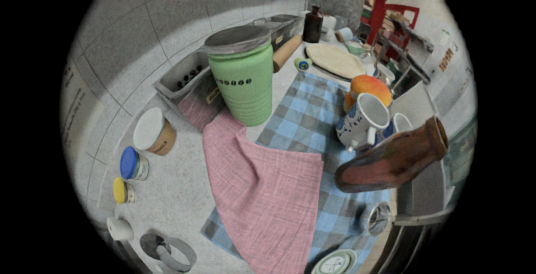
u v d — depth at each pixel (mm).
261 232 138
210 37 142
